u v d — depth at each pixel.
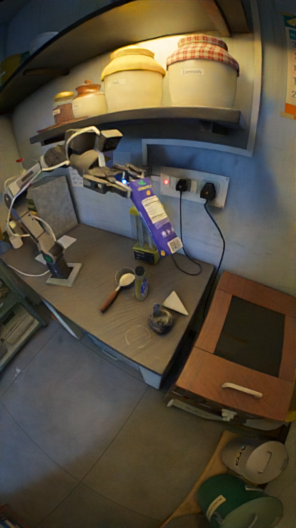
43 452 0.617
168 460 0.673
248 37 0.137
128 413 0.919
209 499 0.308
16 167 0.980
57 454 0.633
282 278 0.630
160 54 0.284
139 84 0.280
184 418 0.888
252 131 0.362
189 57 0.177
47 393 0.962
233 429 0.788
